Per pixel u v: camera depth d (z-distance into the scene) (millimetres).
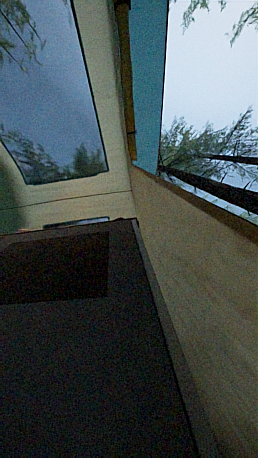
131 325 207
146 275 292
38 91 934
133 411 138
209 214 209
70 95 961
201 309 287
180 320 470
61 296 270
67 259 370
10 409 152
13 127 1086
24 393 161
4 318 249
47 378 170
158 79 923
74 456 122
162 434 125
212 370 289
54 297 271
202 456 116
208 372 309
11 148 1193
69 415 142
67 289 283
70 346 195
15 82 899
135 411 138
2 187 1410
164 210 420
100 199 1334
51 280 312
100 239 433
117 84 946
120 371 165
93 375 166
